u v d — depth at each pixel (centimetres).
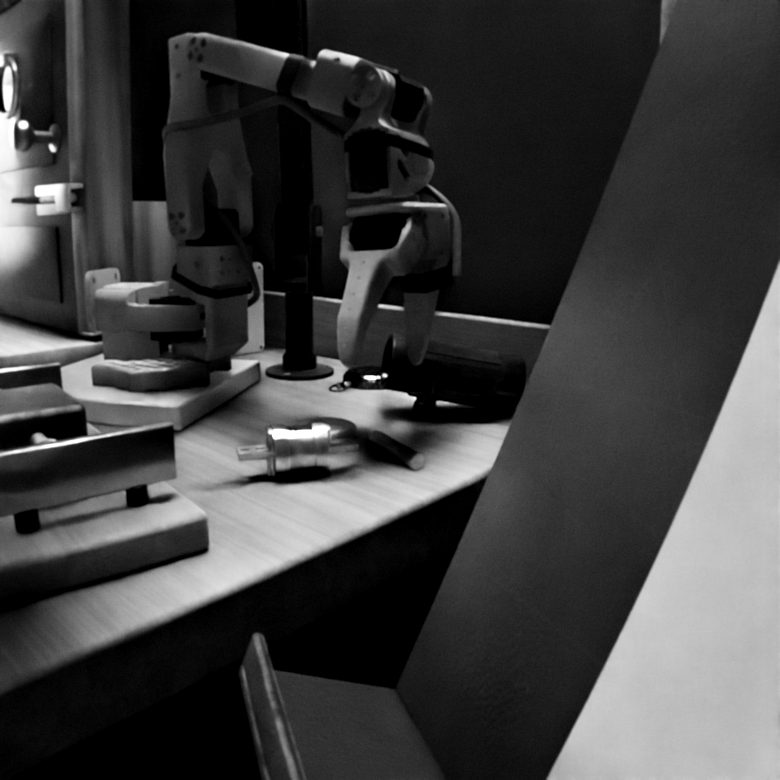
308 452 36.6
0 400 32.2
